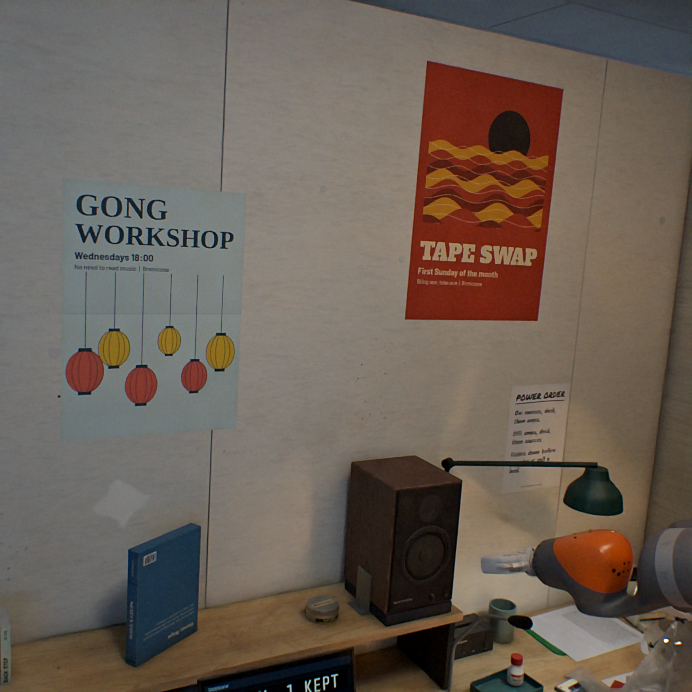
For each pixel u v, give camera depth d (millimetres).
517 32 2727
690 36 2637
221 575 1692
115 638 1536
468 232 1859
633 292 2169
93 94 1406
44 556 1501
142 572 1422
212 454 1635
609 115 2017
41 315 1425
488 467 2015
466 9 2486
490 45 1803
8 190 1365
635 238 2137
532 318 2003
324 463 1772
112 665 1444
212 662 1474
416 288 1814
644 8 2358
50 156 1389
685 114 2152
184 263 1532
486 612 2098
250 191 1580
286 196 1620
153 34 1439
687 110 2153
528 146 1904
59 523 1504
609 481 1703
